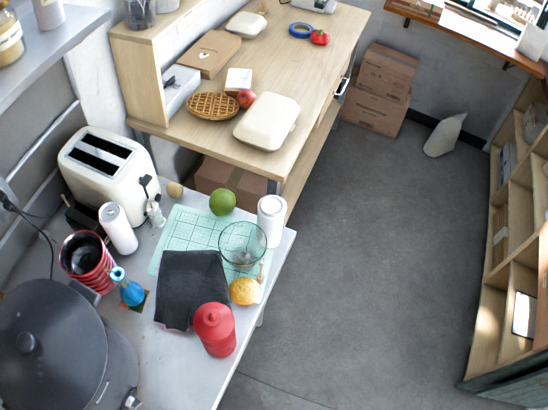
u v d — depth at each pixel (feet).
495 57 6.503
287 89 4.447
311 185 7.367
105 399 1.875
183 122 4.012
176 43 4.382
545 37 5.176
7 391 1.565
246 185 5.120
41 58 1.729
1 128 2.313
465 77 7.211
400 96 7.352
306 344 5.626
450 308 6.089
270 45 4.982
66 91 2.907
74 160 2.838
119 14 3.144
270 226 2.880
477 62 6.799
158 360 2.613
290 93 4.408
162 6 3.323
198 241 3.217
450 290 6.291
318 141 6.941
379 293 6.197
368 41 7.603
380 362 5.508
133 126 4.028
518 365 3.782
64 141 3.141
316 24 5.443
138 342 2.674
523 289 4.930
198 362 2.642
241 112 4.158
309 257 6.496
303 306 5.986
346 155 7.884
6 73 1.655
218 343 2.255
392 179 7.626
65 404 1.612
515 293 4.884
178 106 4.107
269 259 3.179
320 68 4.755
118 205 2.729
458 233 7.001
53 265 2.940
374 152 8.007
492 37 5.795
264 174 3.774
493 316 5.651
